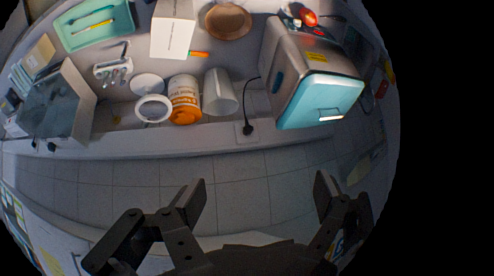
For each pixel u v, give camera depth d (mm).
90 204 628
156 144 677
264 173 633
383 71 393
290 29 386
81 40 477
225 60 640
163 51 409
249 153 676
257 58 626
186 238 61
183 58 434
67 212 605
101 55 564
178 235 64
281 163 641
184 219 94
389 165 357
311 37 376
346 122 669
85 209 616
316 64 325
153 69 665
